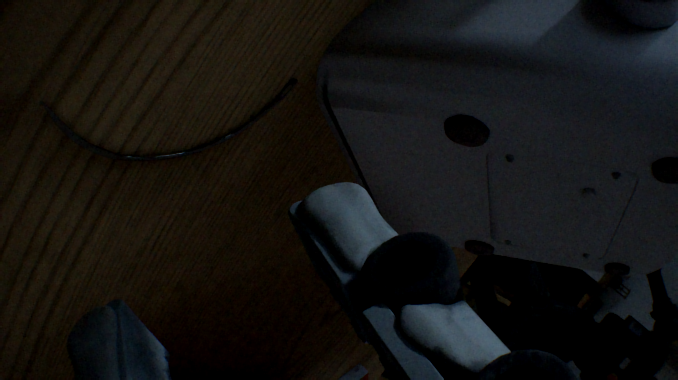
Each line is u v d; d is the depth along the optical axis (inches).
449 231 10.58
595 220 8.28
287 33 6.58
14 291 5.76
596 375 73.03
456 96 6.79
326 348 13.75
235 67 6.34
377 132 8.01
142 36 5.19
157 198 6.71
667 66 5.69
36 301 6.12
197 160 6.83
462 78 6.64
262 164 7.77
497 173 7.98
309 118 7.87
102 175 5.86
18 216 5.27
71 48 4.67
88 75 4.99
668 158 6.13
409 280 2.79
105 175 5.90
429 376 2.39
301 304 11.25
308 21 6.69
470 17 6.71
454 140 7.37
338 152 8.89
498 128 6.93
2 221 5.13
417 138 7.81
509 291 114.29
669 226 7.68
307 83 7.39
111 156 5.74
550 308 69.34
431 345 2.49
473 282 85.85
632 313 102.36
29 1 4.04
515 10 6.60
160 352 3.65
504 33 6.46
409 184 9.25
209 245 8.02
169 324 8.48
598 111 6.12
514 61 6.36
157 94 5.78
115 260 6.79
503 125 6.84
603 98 6.03
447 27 6.73
